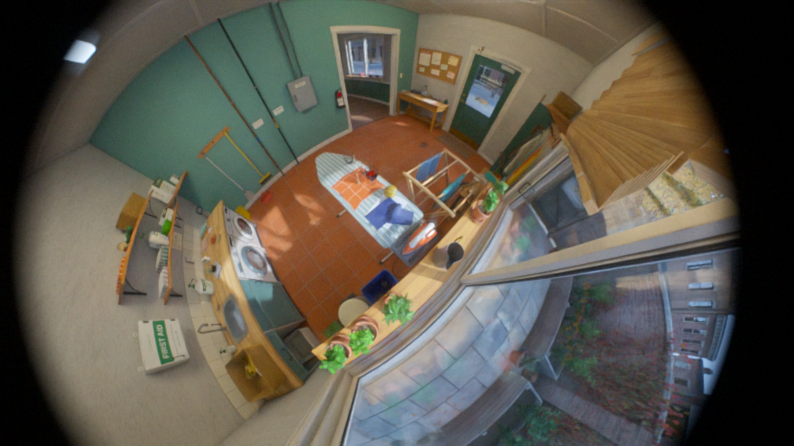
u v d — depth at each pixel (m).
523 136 0.885
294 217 2.000
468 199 1.502
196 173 0.820
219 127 0.707
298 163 2.302
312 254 1.846
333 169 1.115
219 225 1.039
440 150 2.320
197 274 0.777
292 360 0.836
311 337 1.454
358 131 2.527
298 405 0.373
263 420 0.271
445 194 1.033
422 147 2.333
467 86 1.214
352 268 1.788
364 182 1.061
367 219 0.975
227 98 0.500
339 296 1.705
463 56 0.725
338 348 0.534
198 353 0.370
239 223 1.540
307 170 2.249
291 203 2.072
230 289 0.851
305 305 1.676
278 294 1.445
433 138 2.438
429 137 2.444
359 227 1.919
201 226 1.017
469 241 0.854
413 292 0.791
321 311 1.657
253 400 0.432
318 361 1.118
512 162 0.941
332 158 1.157
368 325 0.665
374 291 1.708
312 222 1.963
